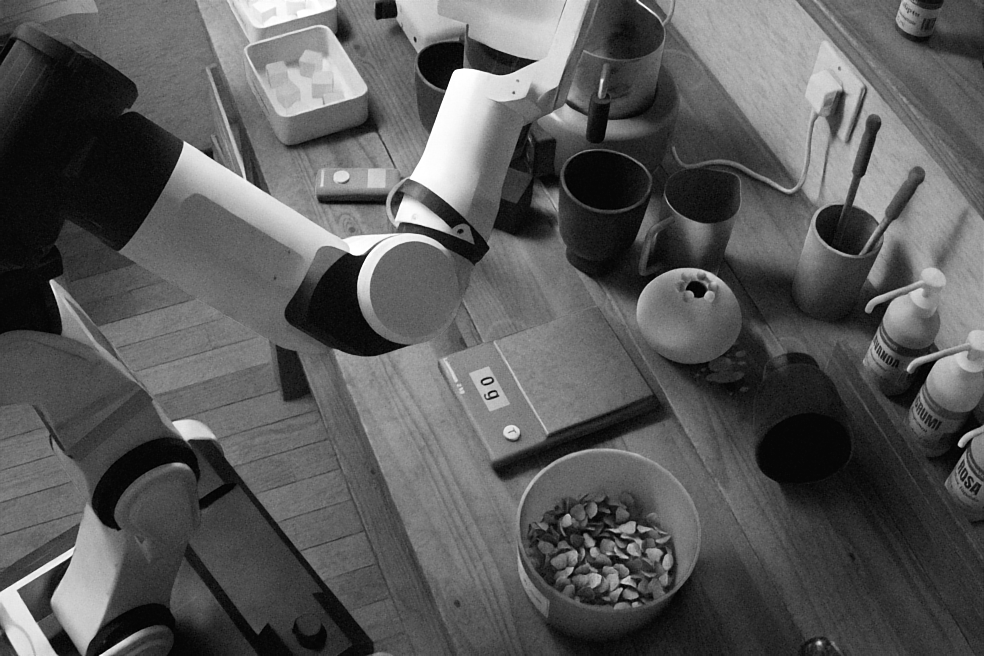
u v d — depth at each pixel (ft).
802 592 3.656
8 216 2.493
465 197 2.963
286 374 7.294
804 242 4.554
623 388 3.999
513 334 4.117
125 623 5.321
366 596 6.715
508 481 3.859
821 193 4.620
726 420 4.038
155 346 7.698
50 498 6.978
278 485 7.122
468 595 3.610
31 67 2.473
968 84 3.054
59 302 4.208
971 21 3.234
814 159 4.598
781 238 4.560
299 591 6.032
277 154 4.710
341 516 7.018
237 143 8.009
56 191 2.551
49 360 3.789
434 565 3.666
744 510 3.828
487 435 3.883
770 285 4.413
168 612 5.517
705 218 4.398
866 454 3.977
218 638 5.924
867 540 3.775
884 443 3.918
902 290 3.618
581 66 4.316
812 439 3.954
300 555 6.193
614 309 4.317
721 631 3.568
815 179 4.632
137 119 2.631
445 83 4.707
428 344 4.176
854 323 4.322
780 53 4.604
